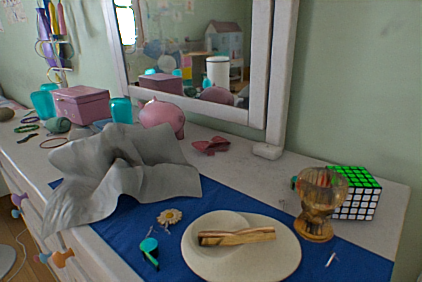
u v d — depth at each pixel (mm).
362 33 440
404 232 508
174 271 301
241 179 486
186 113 835
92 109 784
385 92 448
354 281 284
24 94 2210
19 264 1255
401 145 460
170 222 370
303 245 333
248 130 685
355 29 445
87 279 489
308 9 484
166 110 604
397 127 454
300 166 527
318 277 289
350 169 396
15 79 2237
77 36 1161
